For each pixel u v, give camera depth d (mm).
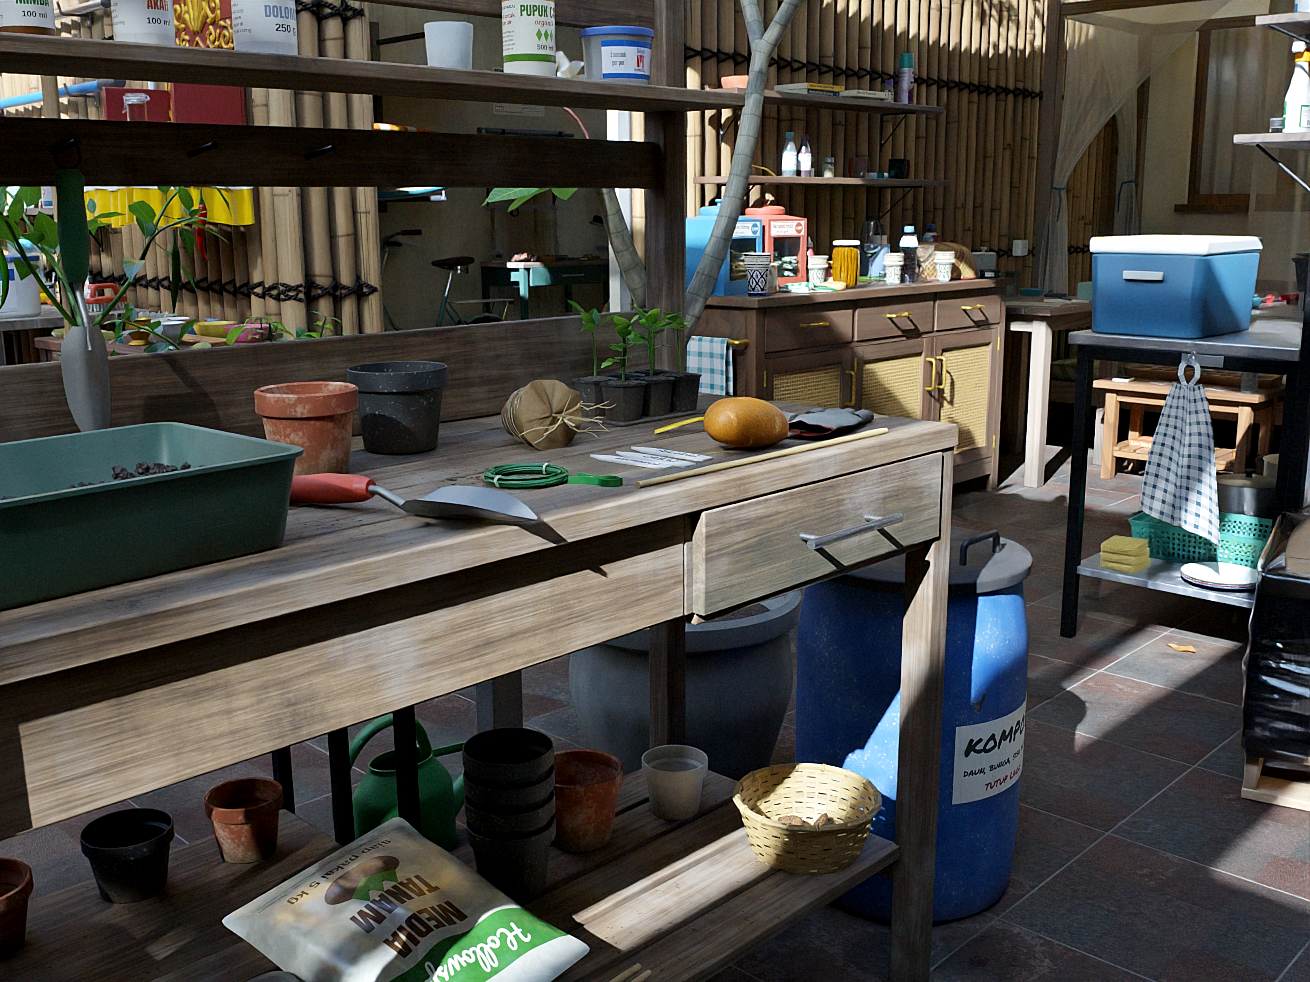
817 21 4727
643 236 4238
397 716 1874
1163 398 5235
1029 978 1920
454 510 1172
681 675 2150
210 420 1506
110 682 943
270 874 1965
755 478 1422
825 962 1969
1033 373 5210
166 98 3599
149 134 1401
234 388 1522
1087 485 5331
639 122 4156
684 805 1911
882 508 1612
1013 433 6017
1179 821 2407
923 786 1798
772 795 1899
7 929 1725
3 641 870
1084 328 6616
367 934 1453
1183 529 3389
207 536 1048
